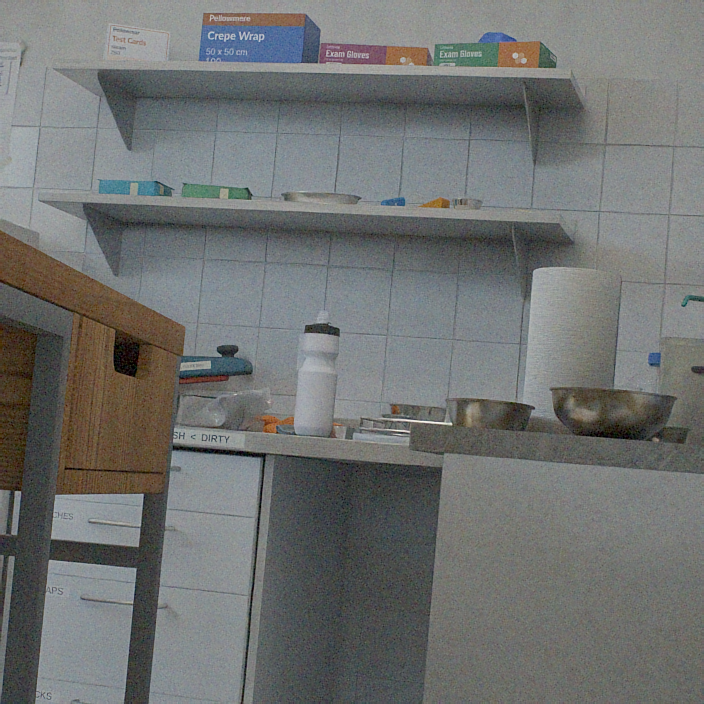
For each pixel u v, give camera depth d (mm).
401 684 3494
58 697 3050
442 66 3342
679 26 3484
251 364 3575
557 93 3399
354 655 3527
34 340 1327
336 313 3611
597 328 1949
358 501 3557
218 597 2988
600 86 3508
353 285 3607
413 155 3601
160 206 3479
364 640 3524
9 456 1321
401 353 3564
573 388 1781
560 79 3281
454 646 1756
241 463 3002
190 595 3003
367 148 3630
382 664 3509
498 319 3516
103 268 3766
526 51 3335
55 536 3083
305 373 2996
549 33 3556
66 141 3822
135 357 1739
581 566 1729
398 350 3567
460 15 3612
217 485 3010
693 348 2551
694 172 3438
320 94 3599
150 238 3743
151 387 1626
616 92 3498
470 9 3607
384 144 3621
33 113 3851
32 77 3861
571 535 1735
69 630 3057
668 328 3421
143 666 1729
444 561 1768
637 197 3465
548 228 3318
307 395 2989
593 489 1734
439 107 3596
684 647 1694
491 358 3512
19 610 1286
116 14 3829
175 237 3727
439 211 3314
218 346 3561
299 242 3649
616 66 3511
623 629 1712
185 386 3686
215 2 3767
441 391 3533
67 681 3051
